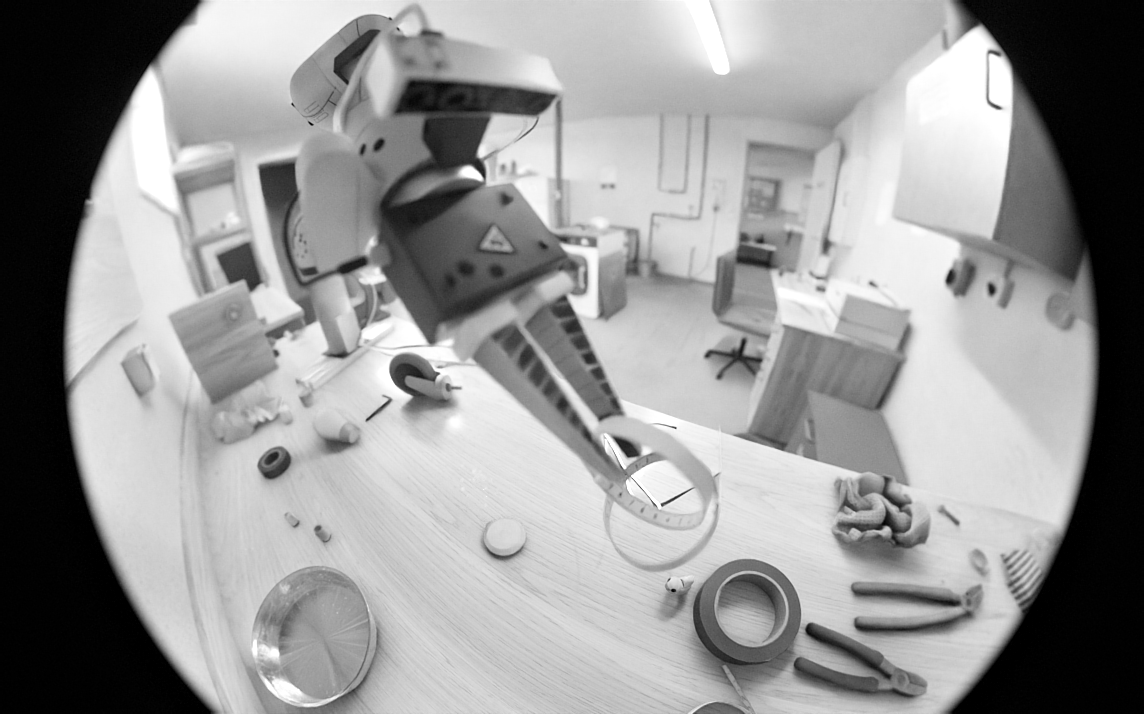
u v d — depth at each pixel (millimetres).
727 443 449
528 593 261
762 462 408
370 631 173
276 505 296
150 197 341
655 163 3806
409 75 69
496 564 288
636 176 4029
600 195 4441
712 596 231
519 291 161
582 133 4083
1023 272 327
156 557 99
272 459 360
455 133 116
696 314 3232
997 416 394
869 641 158
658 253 4411
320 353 693
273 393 523
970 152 300
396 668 171
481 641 211
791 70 1437
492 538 305
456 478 391
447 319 129
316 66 117
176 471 230
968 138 294
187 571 133
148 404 218
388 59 64
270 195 3139
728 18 1027
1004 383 388
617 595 260
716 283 1947
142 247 307
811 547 277
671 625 227
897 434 919
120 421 131
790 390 1386
